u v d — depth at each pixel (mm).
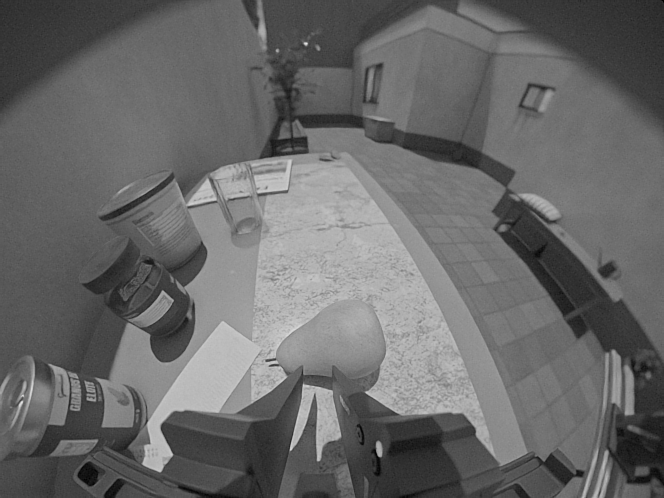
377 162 2718
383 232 276
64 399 61
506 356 836
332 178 406
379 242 262
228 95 816
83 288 190
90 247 204
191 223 242
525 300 1059
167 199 181
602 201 605
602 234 665
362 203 330
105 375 147
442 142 3385
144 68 222
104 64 128
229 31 650
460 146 3381
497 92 1890
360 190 365
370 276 224
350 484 104
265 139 2325
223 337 182
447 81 2213
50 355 123
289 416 75
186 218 226
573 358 725
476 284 1171
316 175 420
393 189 2056
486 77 1914
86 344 184
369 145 3529
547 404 614
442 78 2181
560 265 1107
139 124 270
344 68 4412
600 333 724
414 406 137
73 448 56
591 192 675
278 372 161
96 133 174
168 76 312
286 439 70
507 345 875
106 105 172
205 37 426
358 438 56
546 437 512
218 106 701
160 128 345
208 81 553
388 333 180
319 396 148
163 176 180
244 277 230
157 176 187
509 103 1792
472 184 2423
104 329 184
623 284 537
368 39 2979
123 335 180
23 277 98
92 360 156
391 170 2492
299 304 204
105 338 176
